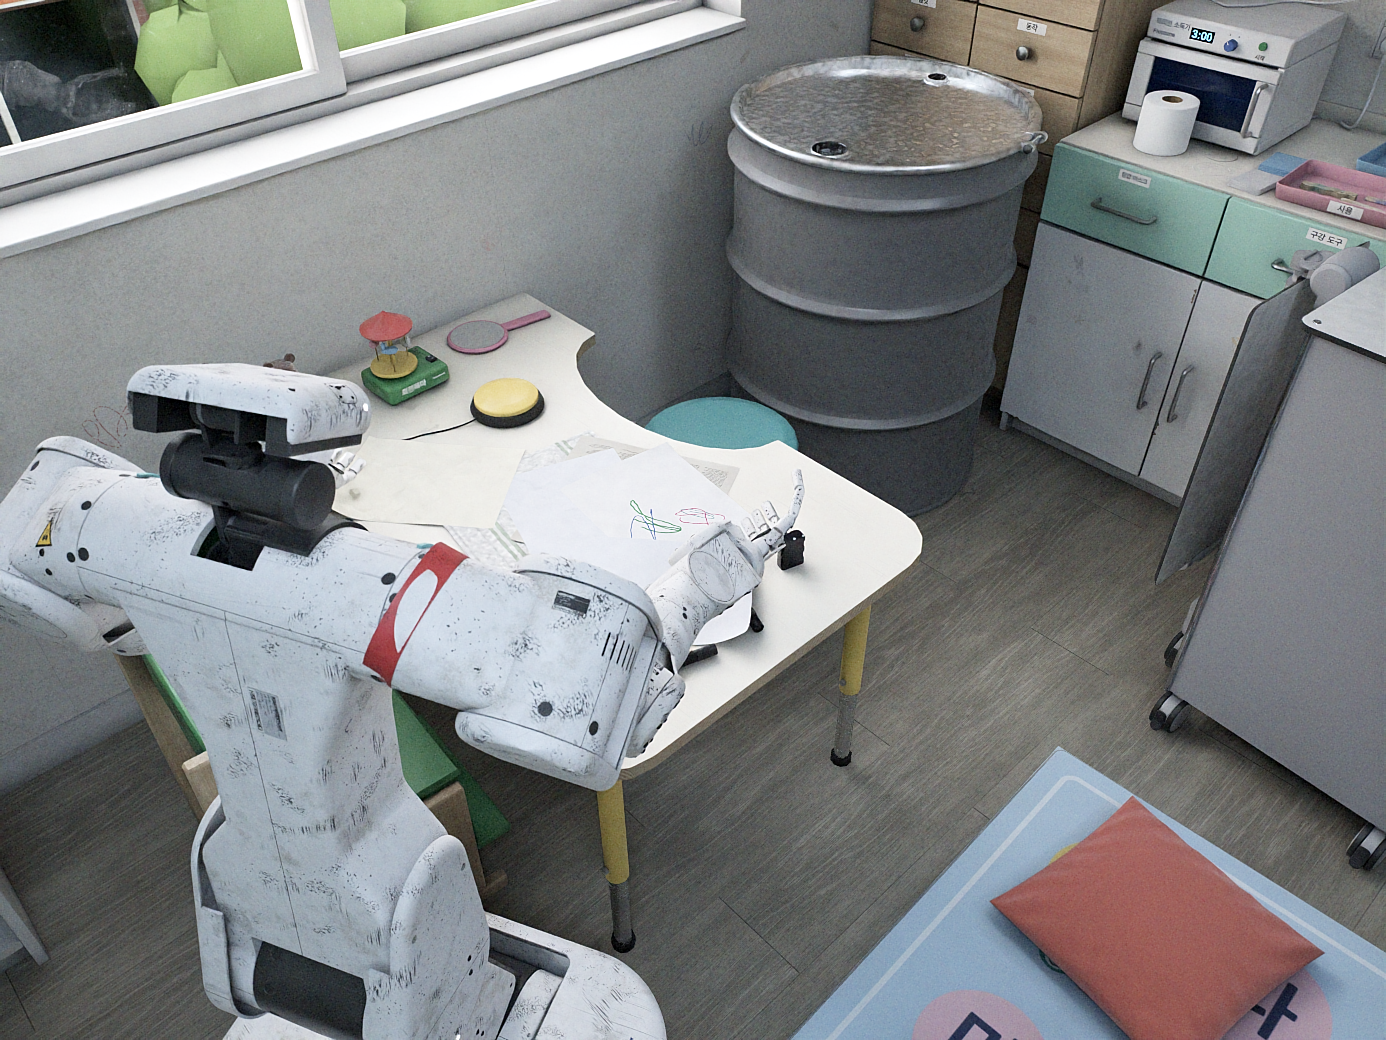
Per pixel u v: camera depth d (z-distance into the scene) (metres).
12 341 1.721
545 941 1.428
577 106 2.241
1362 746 1.833
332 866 0.898
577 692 0.746
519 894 1.901
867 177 2.090
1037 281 2.599
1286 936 1.758
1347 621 1.759
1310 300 1.816
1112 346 2.530
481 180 2.166
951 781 2.066
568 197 2.334
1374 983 1.762
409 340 2.025
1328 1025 1.713
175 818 2.029
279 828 0.895
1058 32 2.377
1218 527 2.122
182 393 0.718
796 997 1.758
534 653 0.748
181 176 1.817
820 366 2.381
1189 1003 1.663
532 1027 1.347
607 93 2.277
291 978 1.010
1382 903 1.872
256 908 0.976
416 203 2.091
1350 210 2.090
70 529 0.808
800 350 2.382
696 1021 1.731
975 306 2.327
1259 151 2.322
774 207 2.232
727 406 2.300
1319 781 1.929
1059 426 2.741
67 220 1.696
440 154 2.077
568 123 2.245
